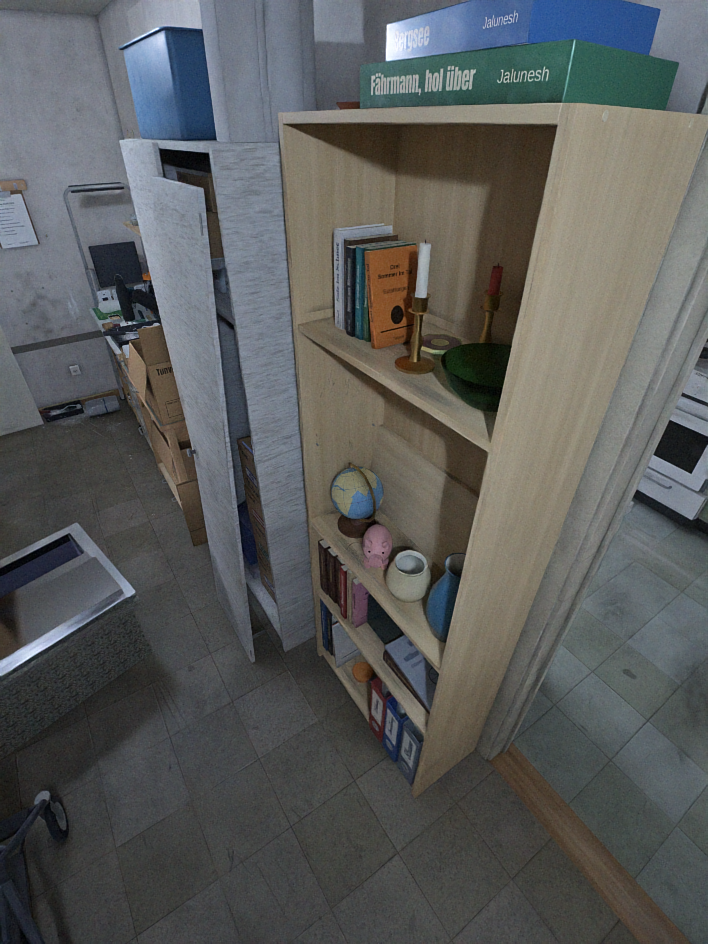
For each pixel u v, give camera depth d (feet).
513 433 2.240
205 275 3.490
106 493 9.308
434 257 3.411
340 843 4.771
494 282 2.733
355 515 4.439
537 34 1.586
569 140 1.495
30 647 5.025
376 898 4.413
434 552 4.404
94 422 11.509
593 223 1.775
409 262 3.102
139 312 9.755
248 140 3.292
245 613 5.787
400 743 4.800
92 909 4.301
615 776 5.274
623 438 2.678
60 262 10.398
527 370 2.033
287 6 2.906
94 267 10.267
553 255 1.740
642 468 2.892
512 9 1.593
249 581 7.203
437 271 3.434
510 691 4.503
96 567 5.879
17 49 8.296
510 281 2.935
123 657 6.146
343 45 3.525
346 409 4.399
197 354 4.281
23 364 11.010
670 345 2.335
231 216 3.264
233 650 6.561
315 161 3.086
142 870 4.558
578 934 4.187
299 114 2.679
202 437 5.036
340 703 5.969
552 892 4.441
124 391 12.657
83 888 4.427
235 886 4.474
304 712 5.872
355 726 5.738
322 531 4.772
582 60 1.532
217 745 5.539
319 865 4.620
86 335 11.462
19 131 8.902
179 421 6.823
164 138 4.078
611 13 1.664
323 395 4.158
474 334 3.340
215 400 4.206
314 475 4.611
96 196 10.146
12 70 8.405
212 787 5.176
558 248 1.735
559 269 1.802
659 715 5.834
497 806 5.045
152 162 3.972
